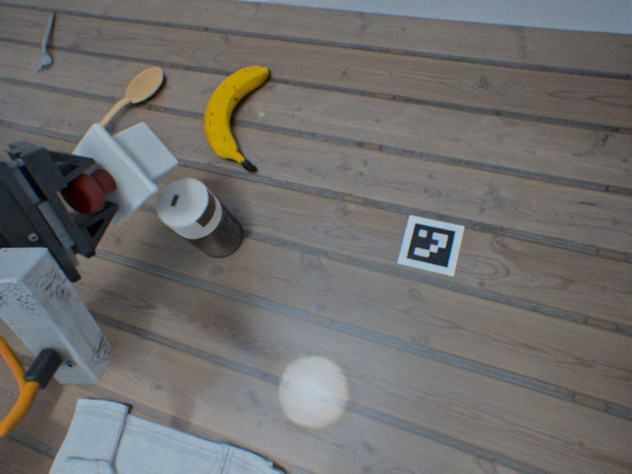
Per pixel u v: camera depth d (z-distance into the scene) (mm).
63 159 292
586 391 382
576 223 433
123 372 468
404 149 497
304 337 444
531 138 473
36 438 460
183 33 629
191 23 633
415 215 467
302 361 436
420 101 515
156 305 488
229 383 442
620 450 363
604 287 408
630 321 394
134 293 498
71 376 227
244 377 442
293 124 538
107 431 444
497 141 479
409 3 544
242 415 429
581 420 375
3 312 191
